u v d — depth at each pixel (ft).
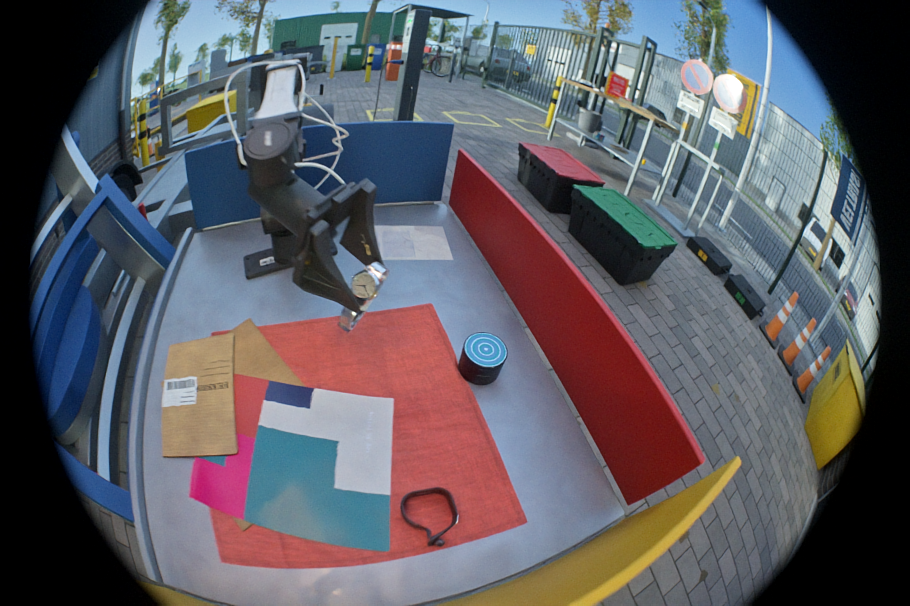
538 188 7.053
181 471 0.870
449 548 0.978
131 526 1.041
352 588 0.770
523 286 1.883
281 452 1.118
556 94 13.331
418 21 7.087
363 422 1.320
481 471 1.249
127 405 2.104
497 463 1.285
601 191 6.004
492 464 1.279
